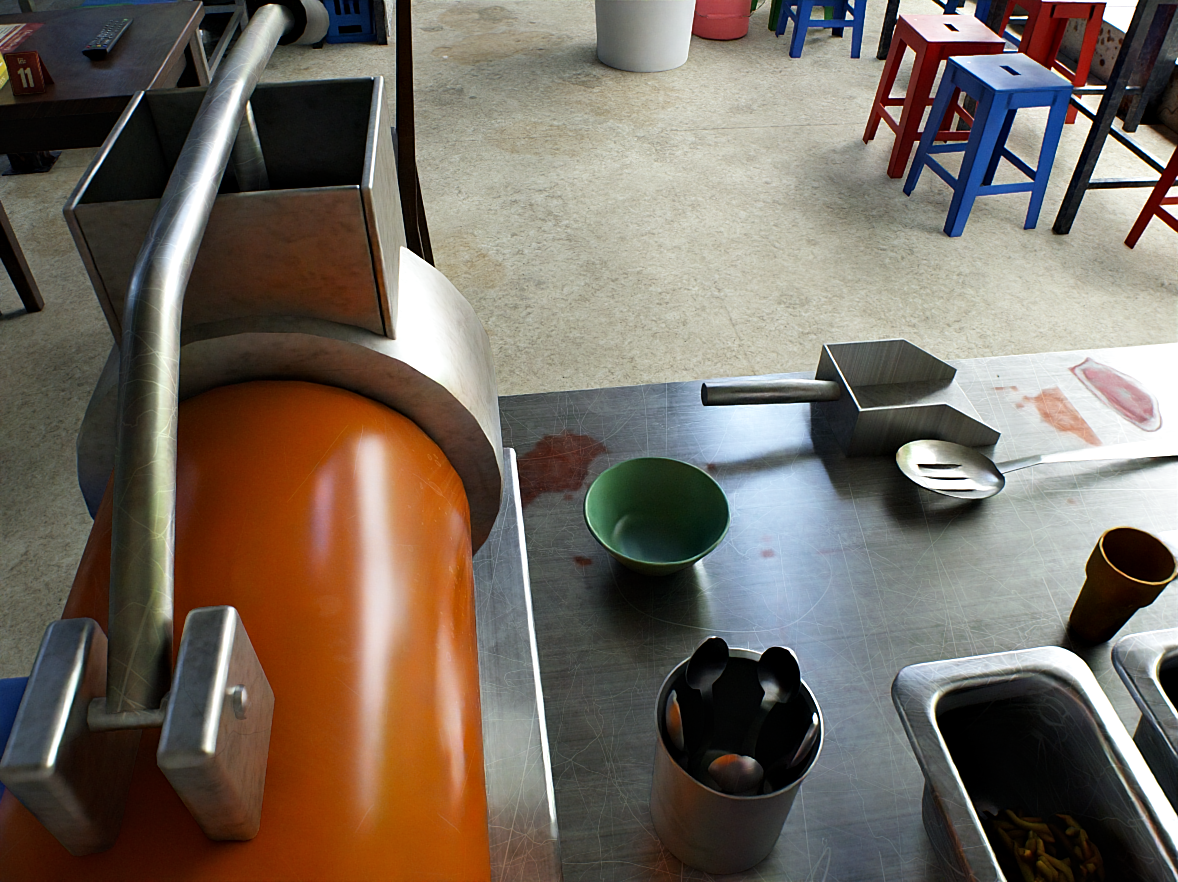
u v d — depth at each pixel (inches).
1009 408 29.55
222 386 12.72
